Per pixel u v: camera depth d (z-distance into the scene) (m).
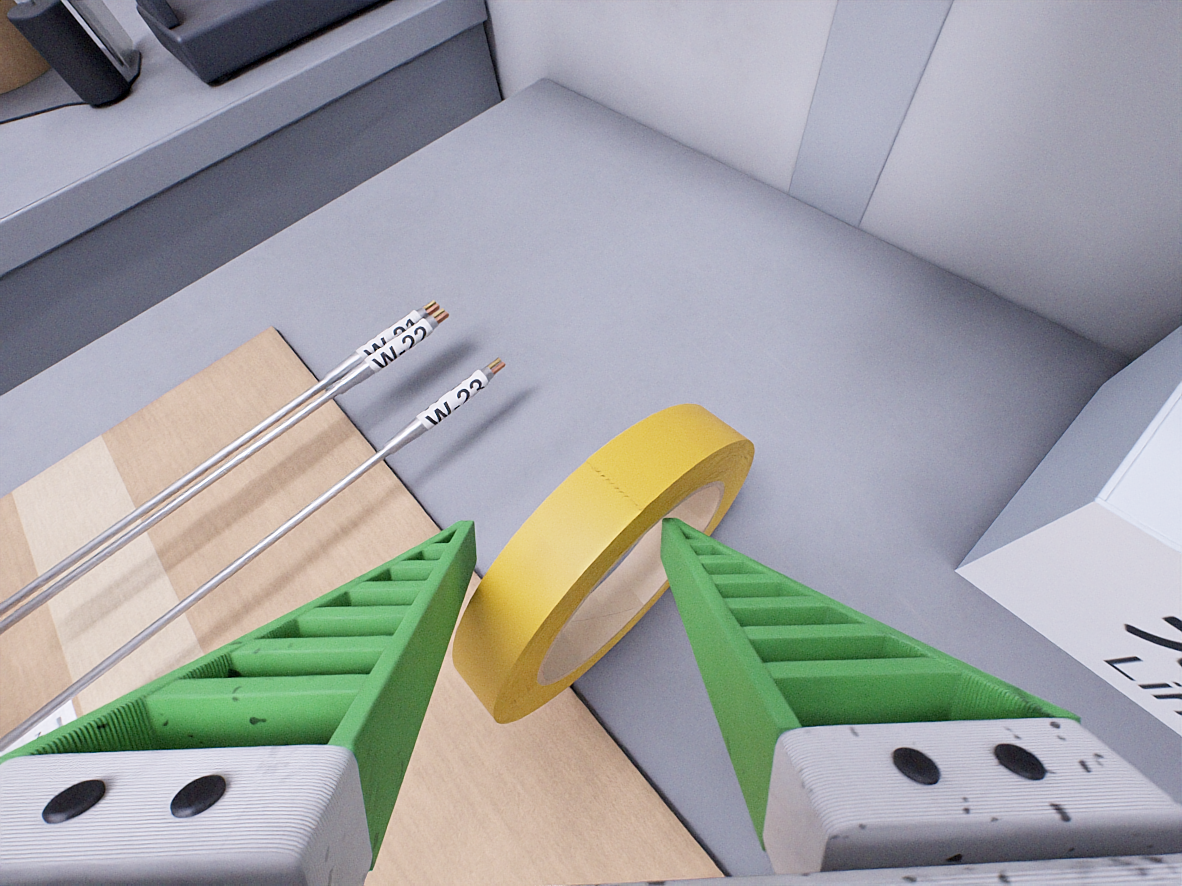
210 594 0.219
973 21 0.199
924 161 0.244
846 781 0.052
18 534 0.244
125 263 0.353
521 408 0.254
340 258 0.323
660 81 0.327
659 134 0.351
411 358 0.277
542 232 0.315
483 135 0.373
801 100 0.268
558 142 0.359
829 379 0.243
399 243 0.324
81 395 0.290
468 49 0.418
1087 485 0.147
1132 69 0.177
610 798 0.170
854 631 0.079
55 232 0.313
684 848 0.161
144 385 0.288
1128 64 0.177
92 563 0.199
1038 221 0.226
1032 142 0.210
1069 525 0.145
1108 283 0.222
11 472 0.268
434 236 0.324
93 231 0.331
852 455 0.223
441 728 0.185
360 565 0.218
